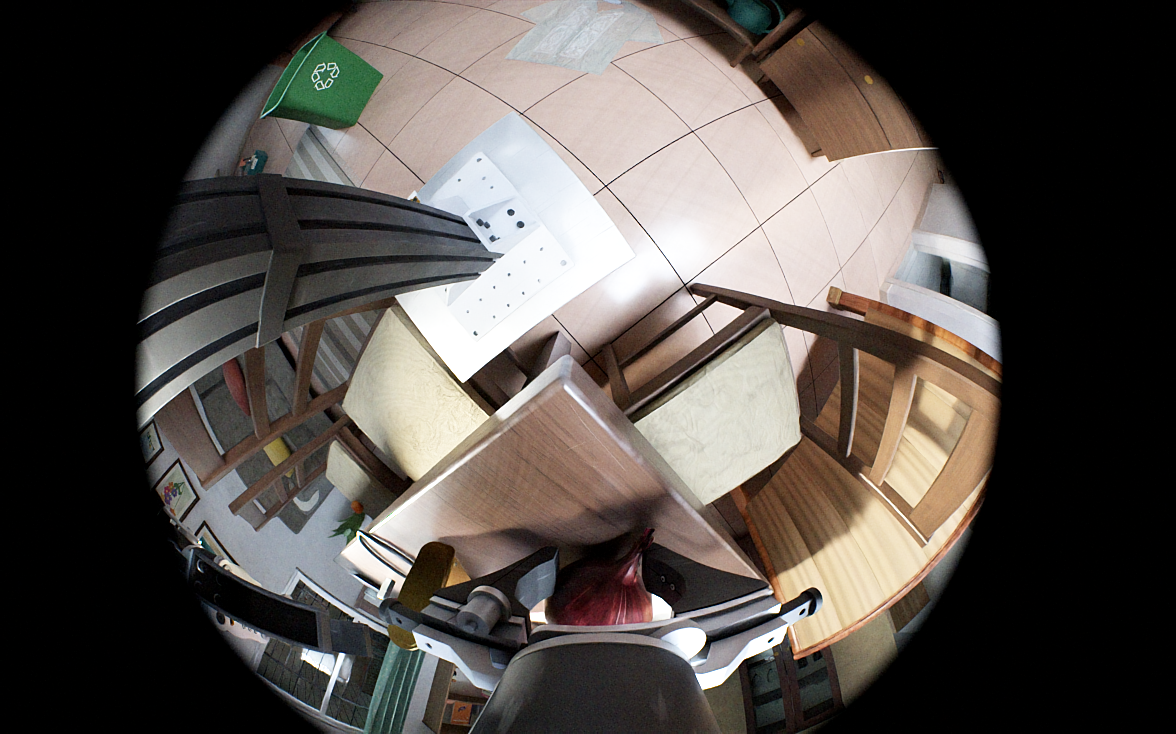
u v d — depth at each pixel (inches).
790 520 24.09
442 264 7.60
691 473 19.58
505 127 9.31
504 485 4.51
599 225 11.95
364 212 3.50
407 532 6.38
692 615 1.98
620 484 4.31
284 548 23.64
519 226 11.43
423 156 22.60
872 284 22.65
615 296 31.18
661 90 16.88
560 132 21.74
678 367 18.64
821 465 22.60
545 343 34.51
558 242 12.17
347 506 51.42
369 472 25.87
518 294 13.49
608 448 3.93
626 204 25.90
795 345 31.40
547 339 34.24
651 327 32.61
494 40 11.86
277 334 2.49
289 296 2.33
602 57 14.53
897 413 5.01
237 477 19.67
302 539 30.88
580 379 3.94
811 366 32.61
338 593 29.26
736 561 6.50
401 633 2.96
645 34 10.37
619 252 12.53
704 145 20.46
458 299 13.72
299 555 26.76
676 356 34.13
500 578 3.46
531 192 11.27
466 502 4.93
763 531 28.30
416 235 5.18
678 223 26.27
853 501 14.45
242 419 23.71
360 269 3.91
